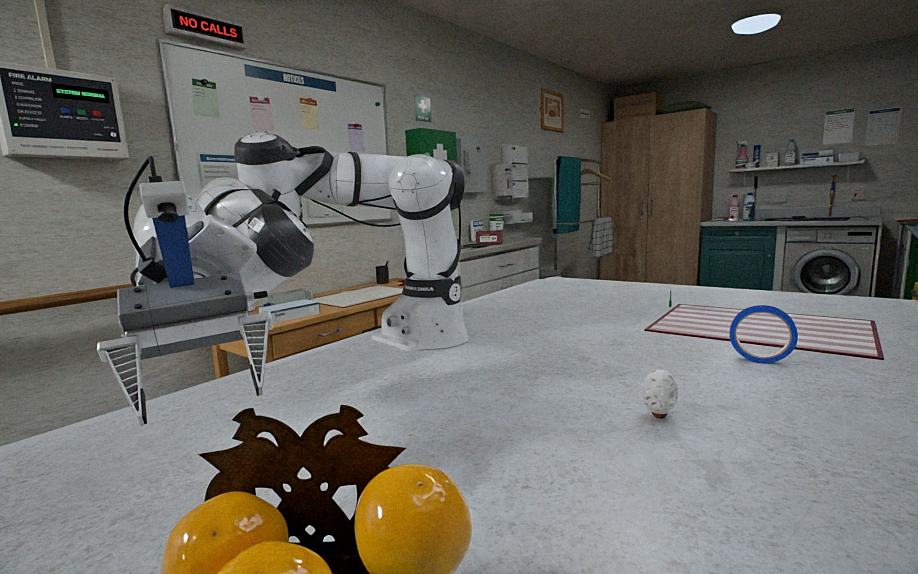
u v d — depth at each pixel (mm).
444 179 924
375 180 991
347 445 354
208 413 729
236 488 363
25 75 1546
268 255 626
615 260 5311
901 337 932
